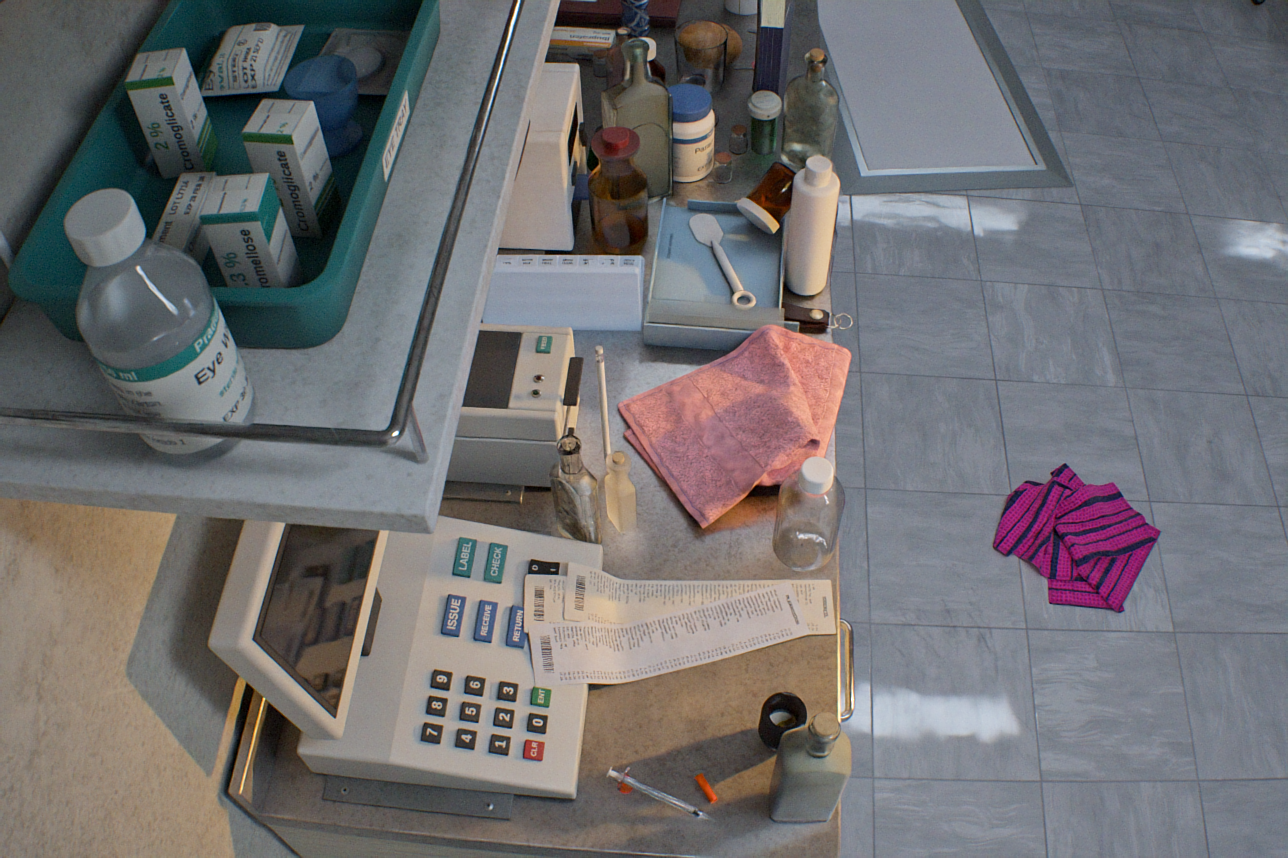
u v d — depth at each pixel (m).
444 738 0.925
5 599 0.585
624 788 0.937
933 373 2.414
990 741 1.904
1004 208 2.739
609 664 1.011
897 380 2.403
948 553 2.140
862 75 3.067
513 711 0.949
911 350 2.454
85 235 0.409
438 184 0.629
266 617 0.767
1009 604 2.070
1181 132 2.946
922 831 1.809
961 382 2.398
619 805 0.938
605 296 1.195
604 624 1.030
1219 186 2.808
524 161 1.228
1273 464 2.256
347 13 0.718
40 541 0.621
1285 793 1.815
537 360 1.081
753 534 1.103
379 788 0.941
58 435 0.522
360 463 0.512
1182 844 1.771
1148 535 2.145
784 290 1.303
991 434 2.313
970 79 3.063
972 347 2.459
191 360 0.462
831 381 1.199
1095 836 1.789
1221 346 2.461
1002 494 2.222
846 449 2.293
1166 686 1.955
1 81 0.550
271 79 0.671
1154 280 2.589
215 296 0.509
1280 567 2.101
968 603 2.073
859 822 1.822
